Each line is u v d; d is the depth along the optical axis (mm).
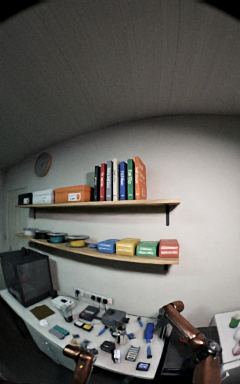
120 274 984
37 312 758
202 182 818
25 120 839
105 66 482
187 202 850
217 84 479
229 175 743
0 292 824
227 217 736
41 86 541
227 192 746
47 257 1139
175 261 623
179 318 442
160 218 911
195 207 828
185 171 866
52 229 1284
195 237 812
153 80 582
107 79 585
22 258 956
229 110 677
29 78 439
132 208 990
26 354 516
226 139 750
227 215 737
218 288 696
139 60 438
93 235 1094
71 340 544
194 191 837
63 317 787
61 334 569
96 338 604
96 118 990
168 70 484
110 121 1044
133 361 394
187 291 784
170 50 337
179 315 464
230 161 740
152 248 722
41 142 1272
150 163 962
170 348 395
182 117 884
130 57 420
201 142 827
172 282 835
